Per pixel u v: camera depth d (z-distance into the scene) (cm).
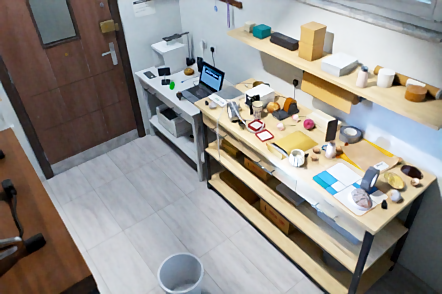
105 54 322.9
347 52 221.3
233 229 296.5
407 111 177.7
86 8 301.0
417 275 250.0
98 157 374.3
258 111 251.7
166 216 309.7
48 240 84.6
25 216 90.6
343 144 233.1
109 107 357.3
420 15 183.6
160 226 301.5
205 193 329.2
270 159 226.8
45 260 80.3
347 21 212.5
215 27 320.2
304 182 208.6
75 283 75.8
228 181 316.3
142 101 378.0
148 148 383.1
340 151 225.0
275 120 256.6
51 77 309.2
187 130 361.3
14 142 114.8
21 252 82.2
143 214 312.3
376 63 208.7
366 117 229.8
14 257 81.2
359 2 208.4
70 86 323.1
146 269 270.5
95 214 314.2
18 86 296.1
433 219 221.1
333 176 210.2
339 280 246.2
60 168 354.6
